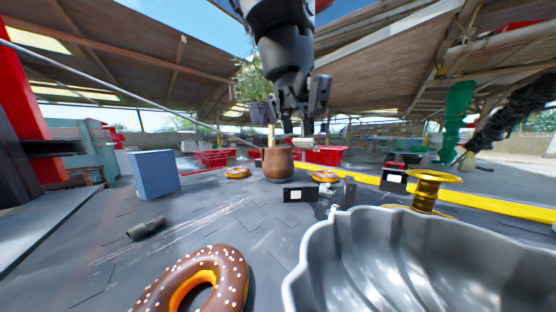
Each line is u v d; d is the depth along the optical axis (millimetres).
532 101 1226
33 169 367
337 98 3228
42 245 189
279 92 186
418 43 1247
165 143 5862
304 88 157
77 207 294
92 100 3896
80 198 331
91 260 166
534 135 4441
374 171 2416
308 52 143
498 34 816
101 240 198
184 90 3432
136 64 2120
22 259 174
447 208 283
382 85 2320
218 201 316
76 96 3580
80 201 316
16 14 1202
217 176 508
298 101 168
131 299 126
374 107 4157
